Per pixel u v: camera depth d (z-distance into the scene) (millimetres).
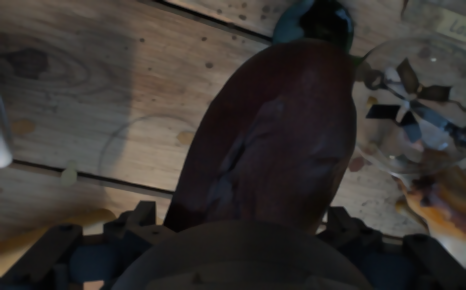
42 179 437
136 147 449
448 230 415
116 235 209
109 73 418
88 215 435
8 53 392
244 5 427
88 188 451
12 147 356
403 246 213
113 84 423
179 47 426
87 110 425
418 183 365
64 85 412
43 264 180
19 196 437
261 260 114
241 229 133
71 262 213
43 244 198
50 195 444
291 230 138
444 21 482
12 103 407
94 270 216
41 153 428
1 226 442
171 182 471
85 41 404
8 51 391
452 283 173
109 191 457
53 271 177
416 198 370
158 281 79
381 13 464
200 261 116
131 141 445
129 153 449
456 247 437
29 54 396
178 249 128
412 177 372
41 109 414
